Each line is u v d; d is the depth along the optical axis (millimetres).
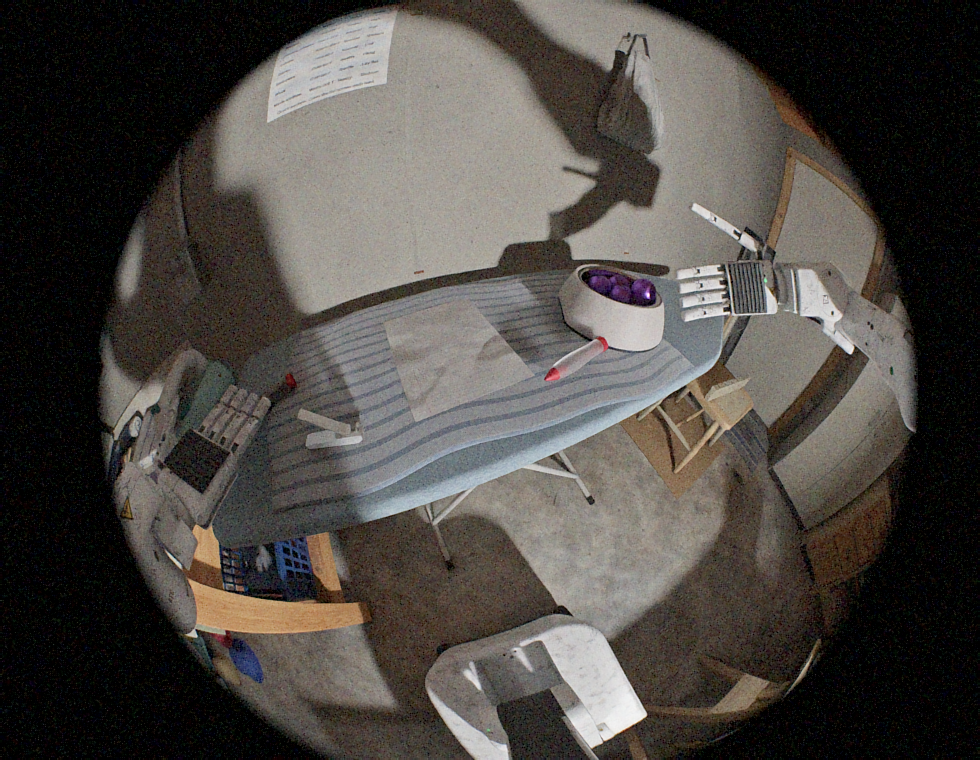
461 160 338
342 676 407
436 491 217
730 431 1325
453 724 227
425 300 417
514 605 768
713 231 727
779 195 607
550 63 189
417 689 459
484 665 469
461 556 894
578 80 230
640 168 448
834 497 490
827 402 696
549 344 350
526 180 413
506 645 433
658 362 342
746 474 1111
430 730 294
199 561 128
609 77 219
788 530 783
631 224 589
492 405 277
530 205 462
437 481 219
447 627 686
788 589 500
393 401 274
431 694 300
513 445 248
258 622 175
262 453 209
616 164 428
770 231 840
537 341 353
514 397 286
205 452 110
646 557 880
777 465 1009
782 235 770
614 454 1233
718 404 886
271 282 320
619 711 236
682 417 1398
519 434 256
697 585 743
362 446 234
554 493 1097
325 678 361
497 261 539
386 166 291
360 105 173
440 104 232
